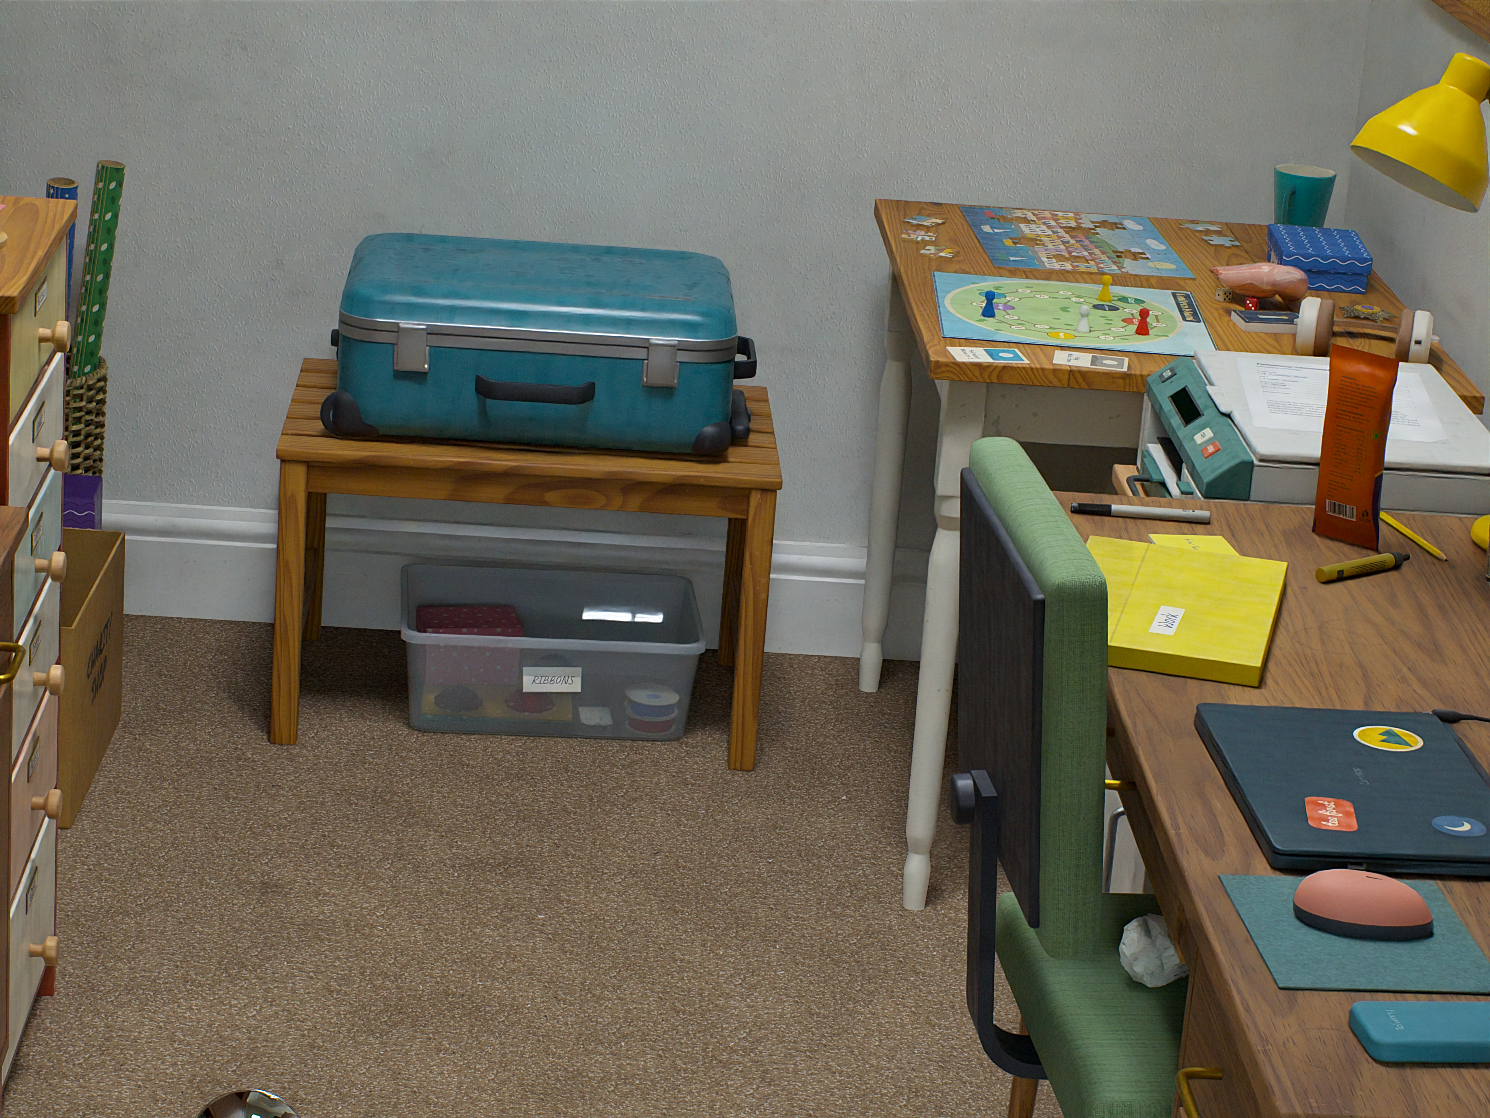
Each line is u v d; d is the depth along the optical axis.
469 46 5.067
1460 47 4.578
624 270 4.886
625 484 4.749
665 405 4.745
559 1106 3.880
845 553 5.314
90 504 4.825
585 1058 3.997
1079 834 2.878
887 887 4.528
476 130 5.105
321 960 4.190
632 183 5.138
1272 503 3.746
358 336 4.706
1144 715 3.035
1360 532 3.543
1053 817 2.876
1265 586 3.336
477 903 4.383
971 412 4.255
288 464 4.714
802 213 5.161
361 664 5.163
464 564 5.285
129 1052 3.923
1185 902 2.694
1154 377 4.116
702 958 4.279
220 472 5.249
